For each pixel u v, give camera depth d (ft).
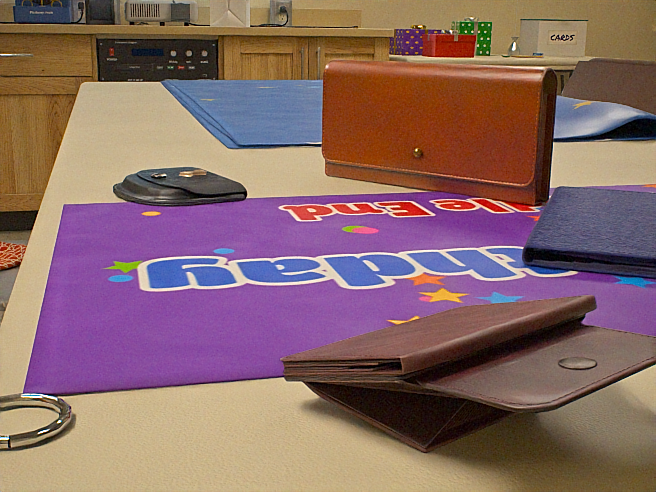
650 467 0.880
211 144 3.111
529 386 0.789
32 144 11.638
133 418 0.945
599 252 1.511
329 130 2.429
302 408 0.976
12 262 4.976
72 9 12.655
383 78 2.284
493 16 14.487
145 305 1.310
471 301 1.355
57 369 1.061
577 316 0.999
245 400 0.995
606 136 3.447
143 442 0.891
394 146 2.294
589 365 0.830
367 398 0.943
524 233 1.814
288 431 0.920
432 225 1.875
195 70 11.960
